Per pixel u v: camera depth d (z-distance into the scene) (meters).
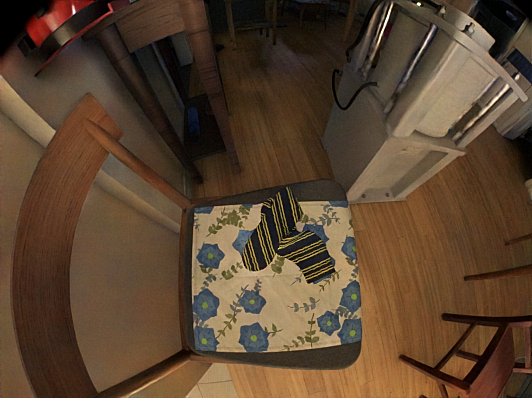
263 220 0.403
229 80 1.152
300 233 0.382
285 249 0.390
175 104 0.807
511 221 0.962
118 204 0.395
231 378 0.712
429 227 0.903
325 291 0.375
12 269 0.066
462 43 0.111
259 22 1.135
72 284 0.206
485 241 0.899
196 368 0.555
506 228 0.939
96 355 0.203
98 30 0.108
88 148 0.168
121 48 0.197
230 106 1.069
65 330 0.130
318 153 0.984
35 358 0.063
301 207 0.416
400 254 0.863
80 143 0.150
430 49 0.190
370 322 0.784
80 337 0.185
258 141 0.994
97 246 0.297
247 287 0.374
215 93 0.461
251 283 0.376
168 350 0.447
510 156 1.229
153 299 0.469
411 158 0.652
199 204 0.416
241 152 0.974
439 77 0.222
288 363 0.340
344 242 0.400
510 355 0.309
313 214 0.413
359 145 0.623
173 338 0.499
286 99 1.093
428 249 0.873
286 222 0.400
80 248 0.244
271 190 0.425
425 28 0.177
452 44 0.134
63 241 0.156
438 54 0.180
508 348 0.319
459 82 0.236
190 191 0.884
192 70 1.216
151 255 0.523
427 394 0.668
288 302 0.369
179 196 0.404
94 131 0.162
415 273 0.841
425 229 0.899
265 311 0.364
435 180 0.985
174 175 0.722
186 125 0.785
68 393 0.082
